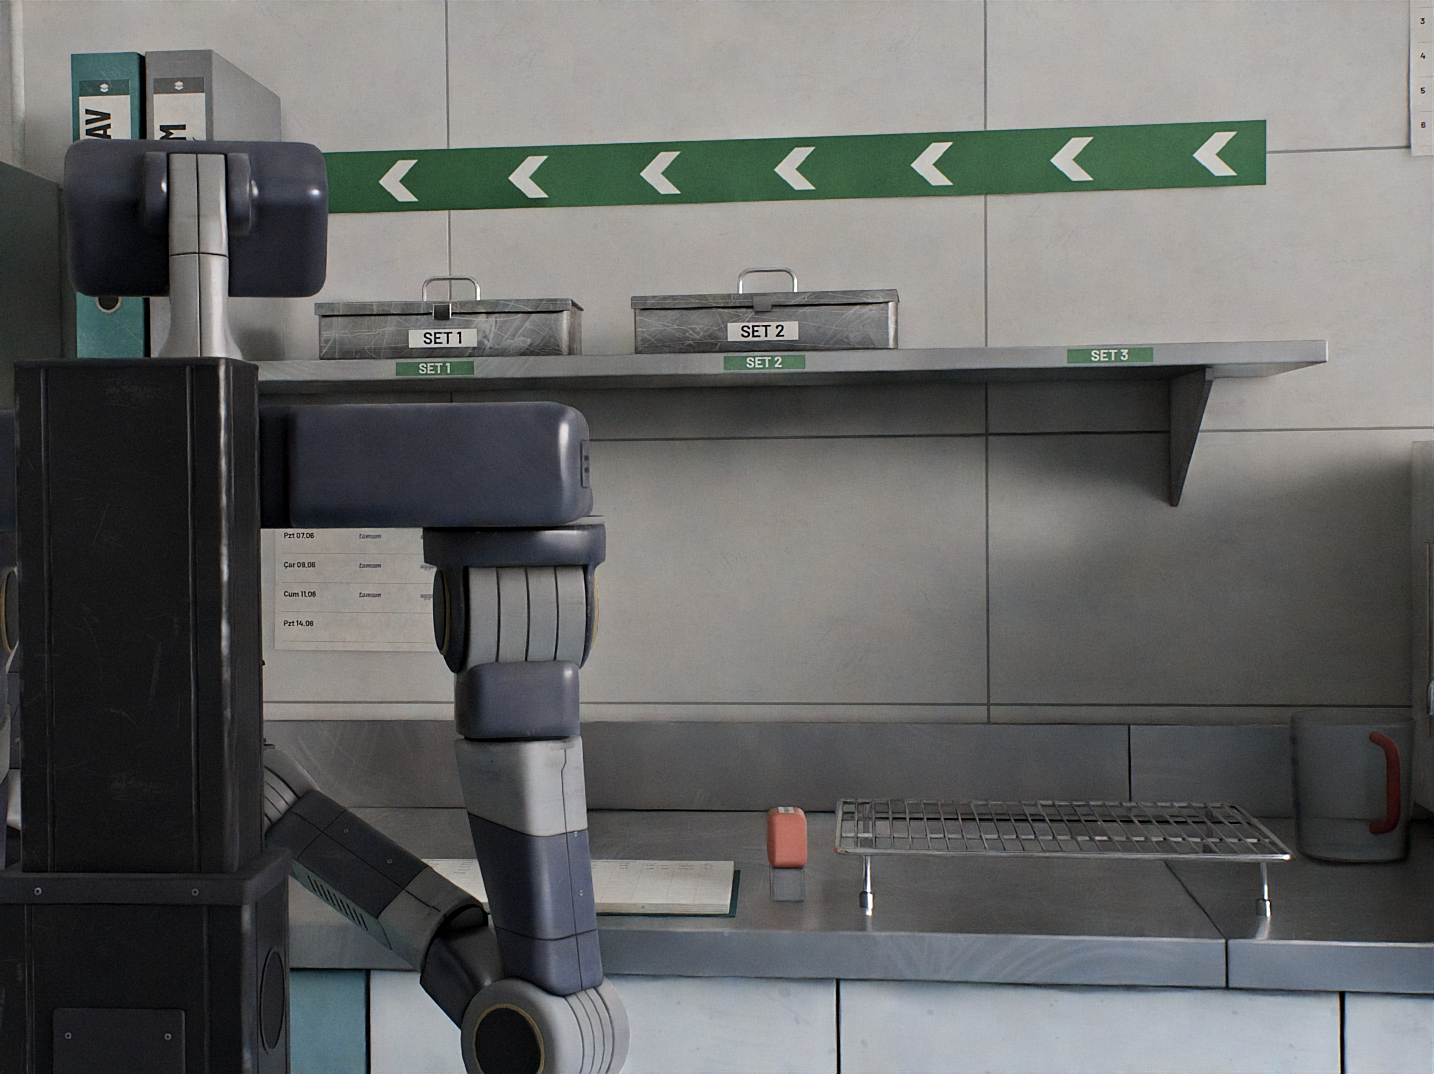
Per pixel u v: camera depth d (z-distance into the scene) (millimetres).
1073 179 2423
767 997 1851
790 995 1848
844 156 2457
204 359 1329
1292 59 2391
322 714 2554
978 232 2440
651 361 2191
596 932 1545
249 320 2385
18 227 2457
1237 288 2404
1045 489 2436
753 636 2484
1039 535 2438
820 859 2159
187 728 1335
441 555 1511
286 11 2542
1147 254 2416
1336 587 2397
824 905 1928
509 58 2507
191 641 1334
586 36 2495
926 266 2449
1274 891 1978
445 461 1397
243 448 1371
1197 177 2405
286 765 1678
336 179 2536
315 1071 1906
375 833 1629
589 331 2502
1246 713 2412
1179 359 2122
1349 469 2392
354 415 1405
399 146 2527
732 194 2475
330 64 2536
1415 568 2335
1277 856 1867
